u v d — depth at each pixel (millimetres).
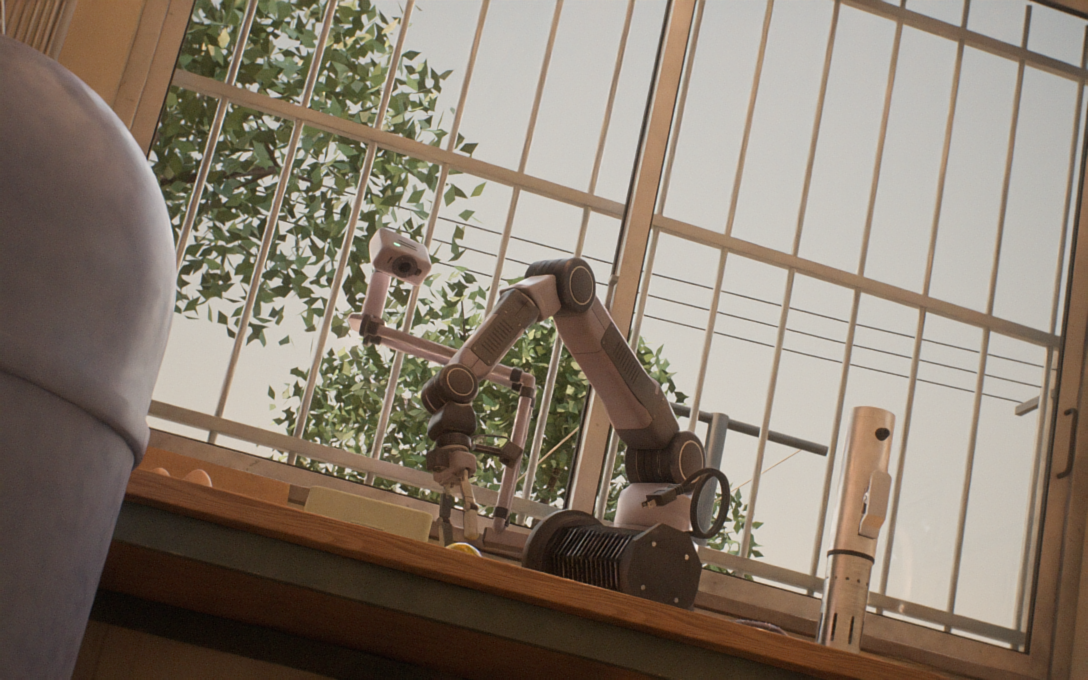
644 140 3251
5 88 1502
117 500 1580
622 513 2735
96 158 1534
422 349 2870
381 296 2911
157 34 3032
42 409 1455
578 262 2581
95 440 1512
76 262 1488
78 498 1495
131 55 3009
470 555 2064
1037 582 3205
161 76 3056
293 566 2047
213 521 2034
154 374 1623
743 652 2132
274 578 2038
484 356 2429
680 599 2215
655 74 3314
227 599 2499
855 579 2262
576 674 2506
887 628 3101
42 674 1472
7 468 1426
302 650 2671
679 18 3321
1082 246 3420
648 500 2221
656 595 2193
